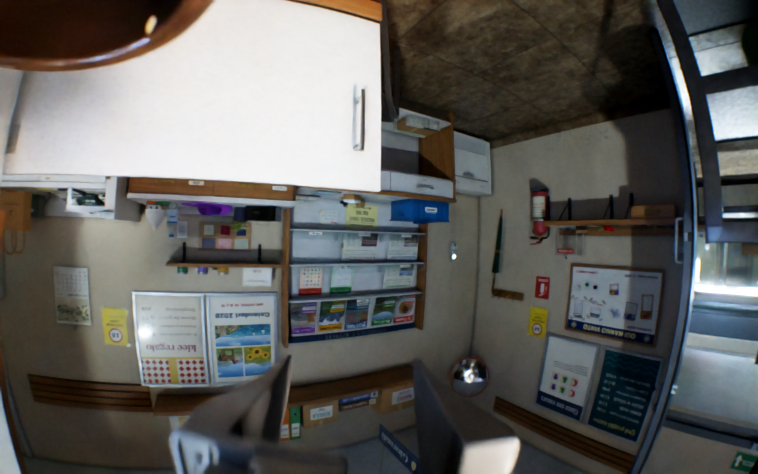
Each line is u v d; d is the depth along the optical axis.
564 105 1.896
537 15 1.044
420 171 2.773
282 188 1.761
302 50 0.689
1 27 0.076
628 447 1.305
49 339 1.494
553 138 2.293
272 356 2.224
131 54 0.120
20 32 0.088
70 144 0.490
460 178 2.771
